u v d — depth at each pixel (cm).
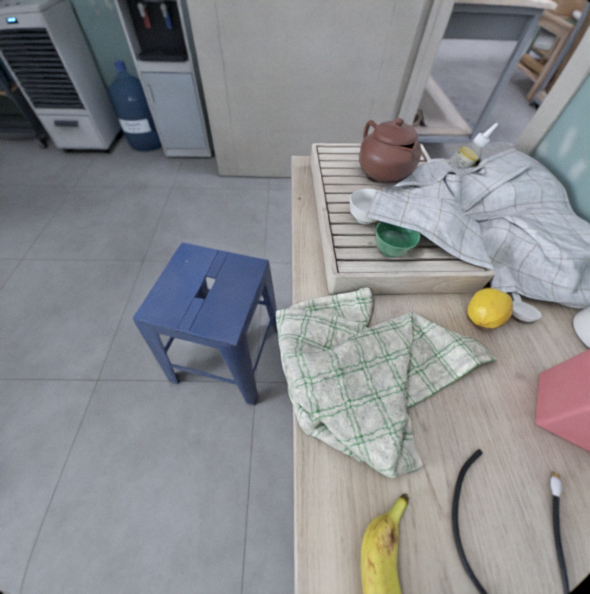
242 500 91.6
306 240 55.0
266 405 108.4
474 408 37.8
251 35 132.6
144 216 167.7
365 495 32.2
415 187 57.4
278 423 104.8
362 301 45.0
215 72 144.4
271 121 162.6
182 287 83.8
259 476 95.3
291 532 87.3
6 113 214.6
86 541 85.4
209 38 133.8
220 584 80.6
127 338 123.1
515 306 46.7
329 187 57.1
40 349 119.6
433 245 48.6
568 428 33.9
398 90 148.9
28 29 148.3
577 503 32.1
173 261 89.4
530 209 54.9
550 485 33.1
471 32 150.9
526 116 250.7
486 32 150.8
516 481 33.3
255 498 91.9
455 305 47.1
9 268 143.9
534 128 67.7
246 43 135.0
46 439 100.6
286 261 149.5
